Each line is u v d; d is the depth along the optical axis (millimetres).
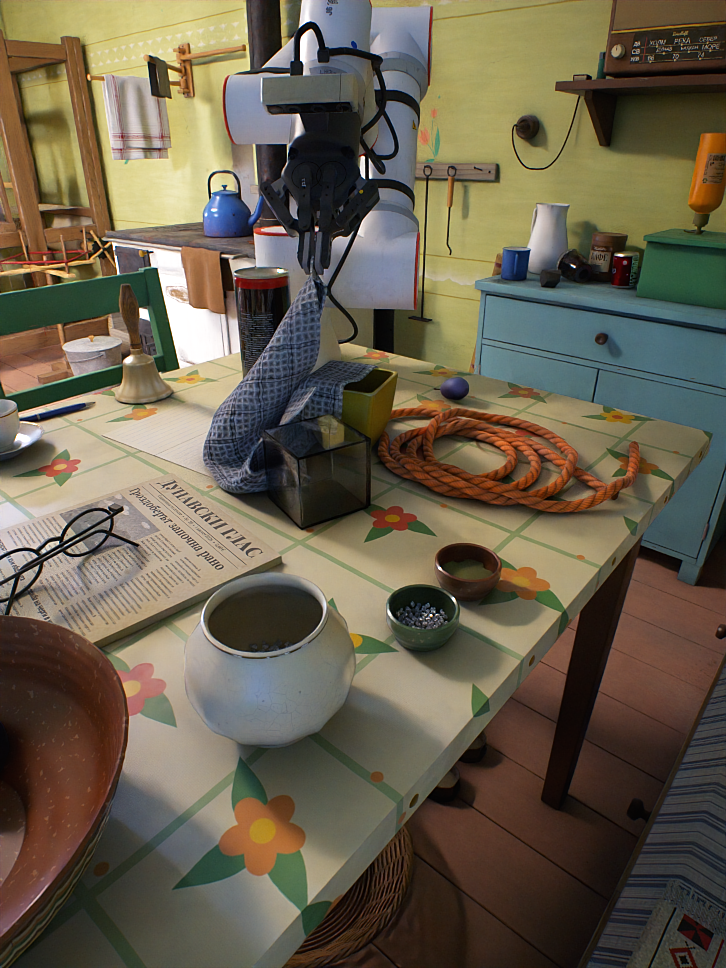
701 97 1566
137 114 2620
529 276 1853
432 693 408
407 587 466
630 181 1752
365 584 512
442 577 486
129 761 361
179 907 289
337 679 346
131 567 518
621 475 684
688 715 1312
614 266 1683
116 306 1226
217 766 359
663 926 544
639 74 1483
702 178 1470
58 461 714
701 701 1346
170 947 274
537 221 1829
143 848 314
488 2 1816
